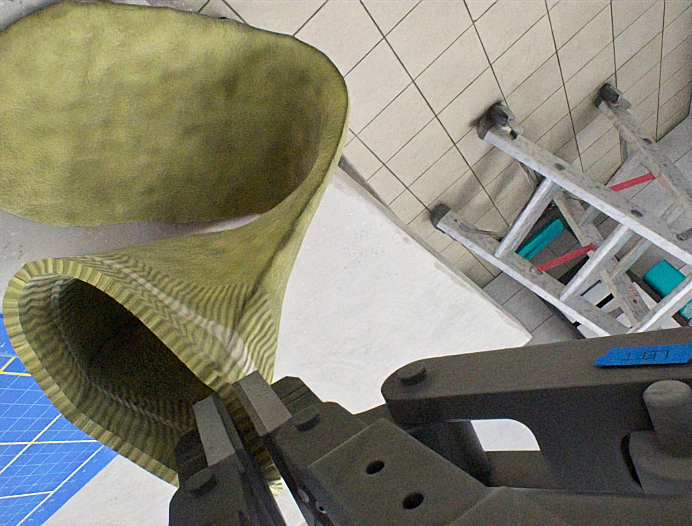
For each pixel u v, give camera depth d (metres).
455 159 1.984
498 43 1.637
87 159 0.182
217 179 0.221
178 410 0.168
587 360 0.080
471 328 0.586
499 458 0.100
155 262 0.173
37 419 0.281
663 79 2.426
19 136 0.164
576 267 2.834
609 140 2.596
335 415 0.096
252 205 0.244
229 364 0.147
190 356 0.127
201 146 0.204
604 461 0.078
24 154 0.168
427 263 0.405
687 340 0.074
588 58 1.967
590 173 2.769
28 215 0.186
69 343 0.154
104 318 0.200
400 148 1.757
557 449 0.081
